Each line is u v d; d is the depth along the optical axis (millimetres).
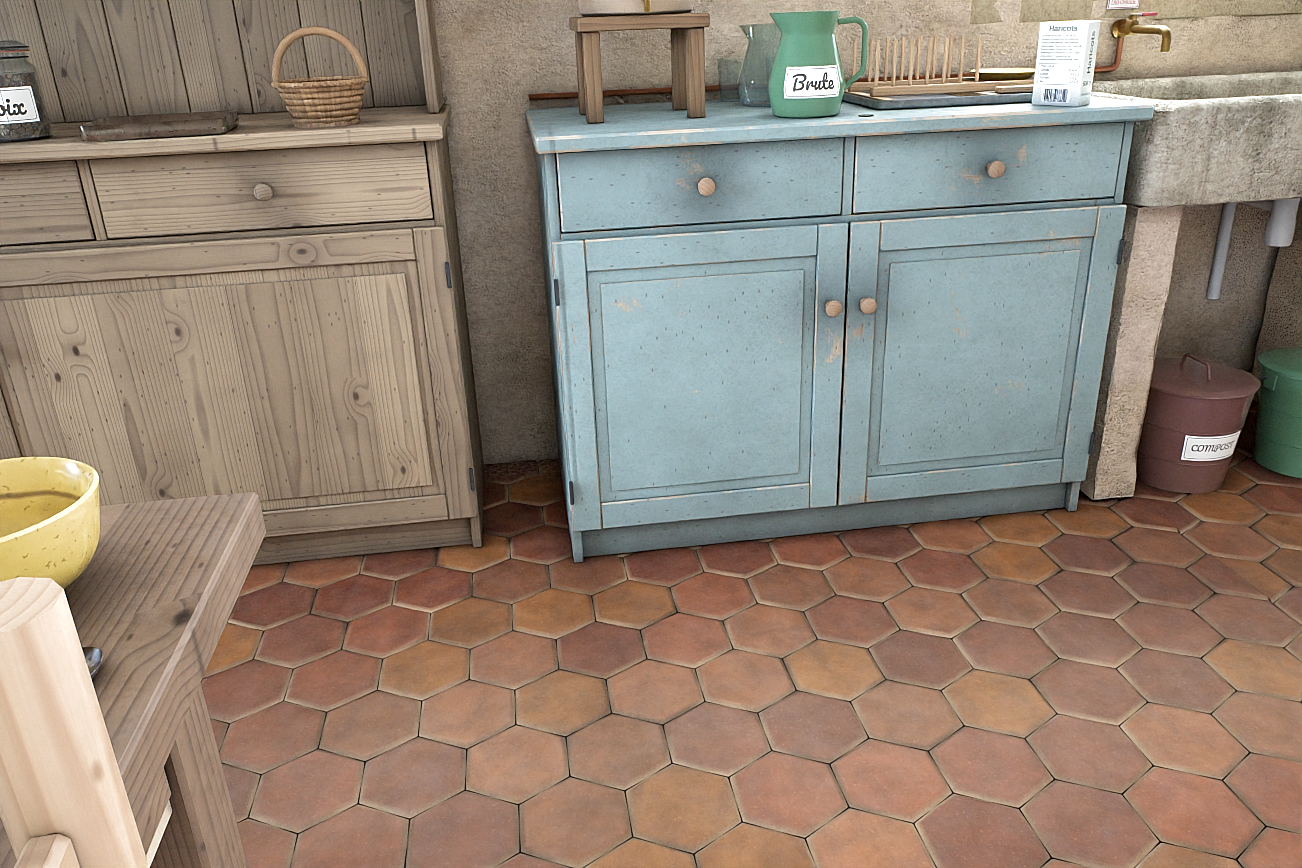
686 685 1730
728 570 2078
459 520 2193
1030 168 1931
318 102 1823
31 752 310
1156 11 2410
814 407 2043
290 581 2106
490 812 1472
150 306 1888
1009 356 2065
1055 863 1350
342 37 1847
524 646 1855
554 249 1843
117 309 1882
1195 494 2314
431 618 1960
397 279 1935
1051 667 1741
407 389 2023
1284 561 2034
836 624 1885
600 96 1913
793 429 2059
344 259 1904
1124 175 1968
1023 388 2099
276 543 2152
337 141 1807
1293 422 2330
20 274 1831
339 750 1612
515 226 2405
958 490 2170
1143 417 2230
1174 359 2404
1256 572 1999
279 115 2118
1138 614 1879
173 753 662
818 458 2090
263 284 1903
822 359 2004
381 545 2189
